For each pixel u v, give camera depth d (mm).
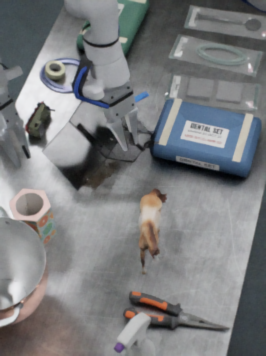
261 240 2860
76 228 1861
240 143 1915
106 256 1813
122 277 1780
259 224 2901
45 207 1757
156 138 1935
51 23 3574
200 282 1765
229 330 1693
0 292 1747
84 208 1893
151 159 1973
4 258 1747
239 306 2708
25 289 1739
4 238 1717
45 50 2212
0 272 1754
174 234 1842
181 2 2311
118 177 1944
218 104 2069
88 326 1711
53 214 1886
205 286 1759
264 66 2147
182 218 1867
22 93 2119
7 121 1567
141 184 1929
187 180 1931
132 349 1495
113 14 1435
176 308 1704
